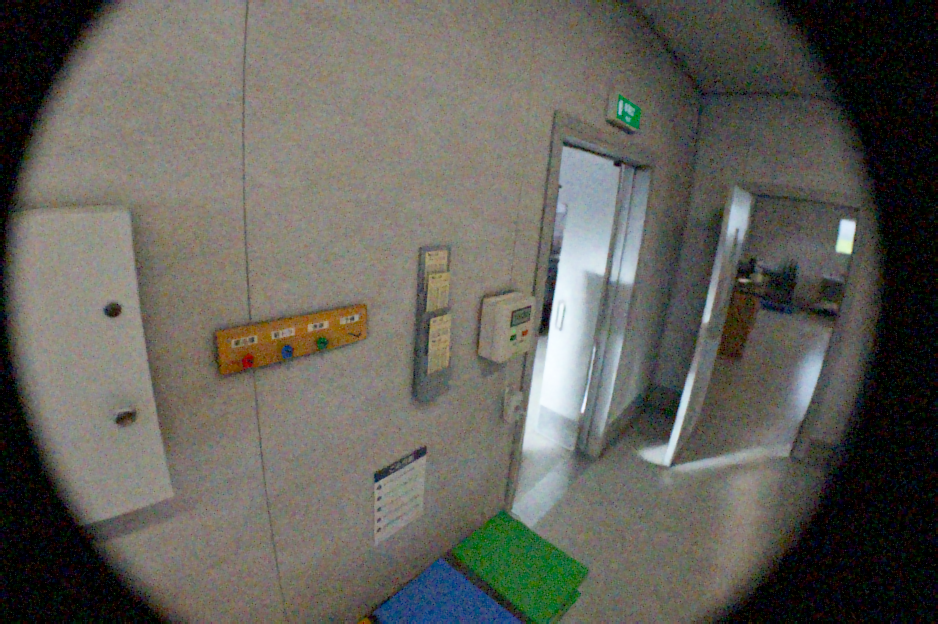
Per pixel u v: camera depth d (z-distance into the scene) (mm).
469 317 1307
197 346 712
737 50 2011
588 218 2592
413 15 893
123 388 502
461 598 1174
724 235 2317
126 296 486
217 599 826
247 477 839
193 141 634
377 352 1045
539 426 3081
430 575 1255
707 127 2983
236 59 650
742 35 1803
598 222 2544
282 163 758
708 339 2499
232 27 630
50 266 412
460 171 1126
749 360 4817
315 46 747
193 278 684
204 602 800
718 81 2612
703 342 2477
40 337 413
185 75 599
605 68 1643
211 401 750
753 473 2606
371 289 985
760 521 2125
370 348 1025
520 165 1332
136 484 531
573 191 2648
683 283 3286
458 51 1020
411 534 1341
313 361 907
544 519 2222
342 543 1101
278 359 820
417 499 1312
